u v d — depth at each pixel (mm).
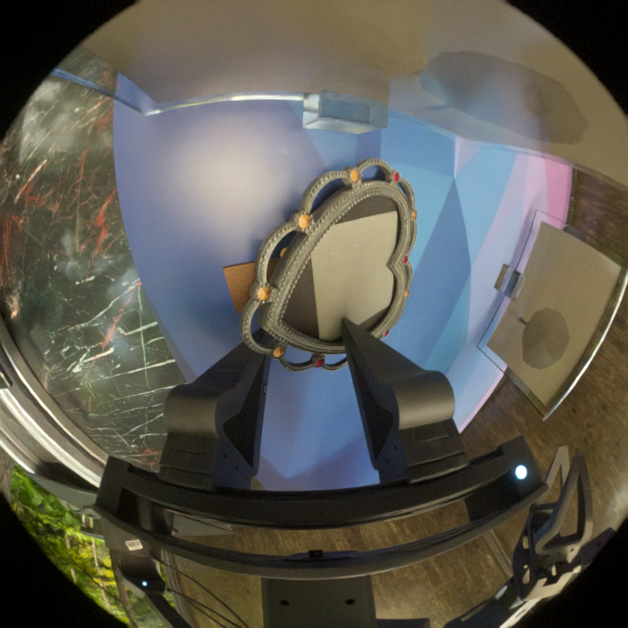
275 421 201
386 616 230
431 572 348
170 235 95
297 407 199
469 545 393
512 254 190
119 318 107
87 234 75
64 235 67
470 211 144
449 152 113
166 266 102
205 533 335
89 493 134
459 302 196
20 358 70
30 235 51
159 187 80
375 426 95
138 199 79
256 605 272
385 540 484
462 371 285
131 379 131
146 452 180
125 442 163
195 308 120
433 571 349
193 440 59
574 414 243
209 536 469
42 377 92
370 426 95
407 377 71
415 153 109
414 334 196
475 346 260
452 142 109
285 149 91
